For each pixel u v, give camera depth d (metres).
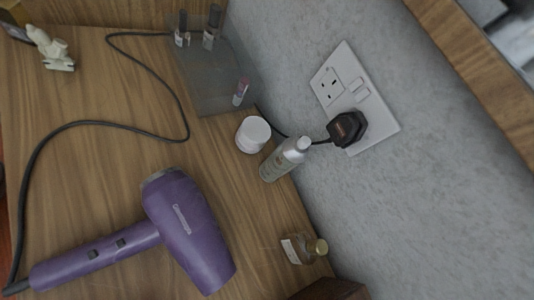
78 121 0.325
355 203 0.335
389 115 0.248
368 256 0.338
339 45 0.282
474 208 0.207
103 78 0.373
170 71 0.434
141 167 0.339
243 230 0.363
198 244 0.261
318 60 0.330
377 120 0.262
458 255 0.229
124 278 0.278
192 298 0.298
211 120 0.426
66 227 0.275
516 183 0.179
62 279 0.235
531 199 0.174
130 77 0.394
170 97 0.410
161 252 0.305
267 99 0.484
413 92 0.229
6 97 0.306
